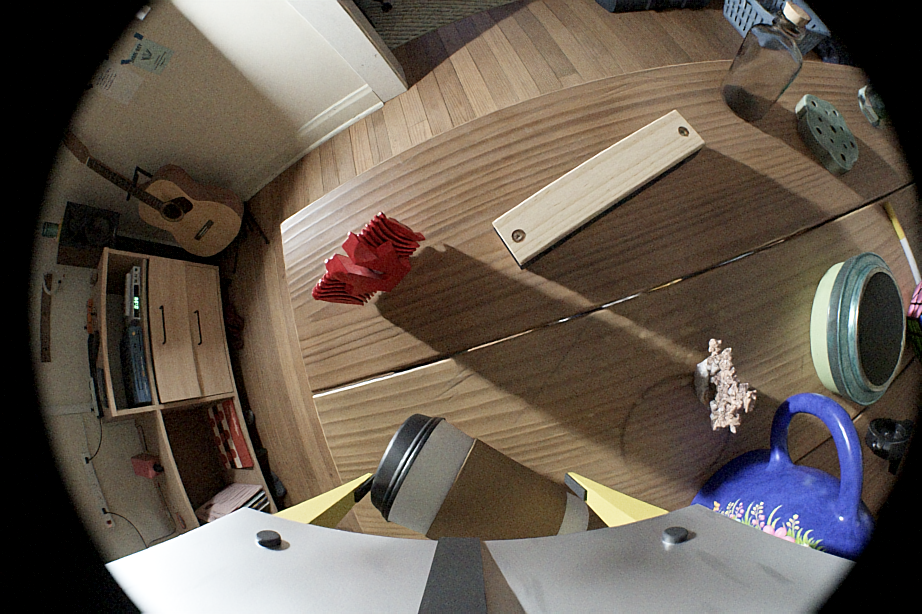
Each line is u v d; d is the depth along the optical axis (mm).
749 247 145
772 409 136
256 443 1198
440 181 196
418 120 1037
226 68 596
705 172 153
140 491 675
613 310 167
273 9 492
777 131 136
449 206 193
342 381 208
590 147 172
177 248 1098
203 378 953
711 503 128
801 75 121
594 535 59
